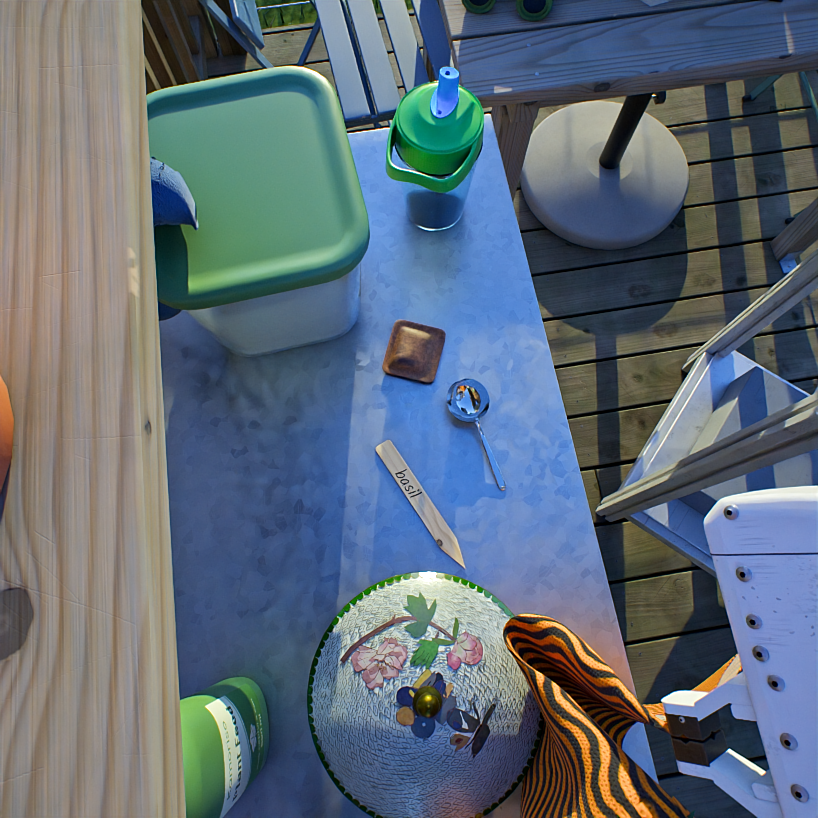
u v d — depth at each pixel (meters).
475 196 0.620
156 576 0.171
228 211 0.446
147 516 0.173
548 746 0.394
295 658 0.496
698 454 0.899
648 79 0.810
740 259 1.545
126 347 0.186
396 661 0.402
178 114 0.471
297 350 0.573
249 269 0.432
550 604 0.507
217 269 0.432
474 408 0.553
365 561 0.518
